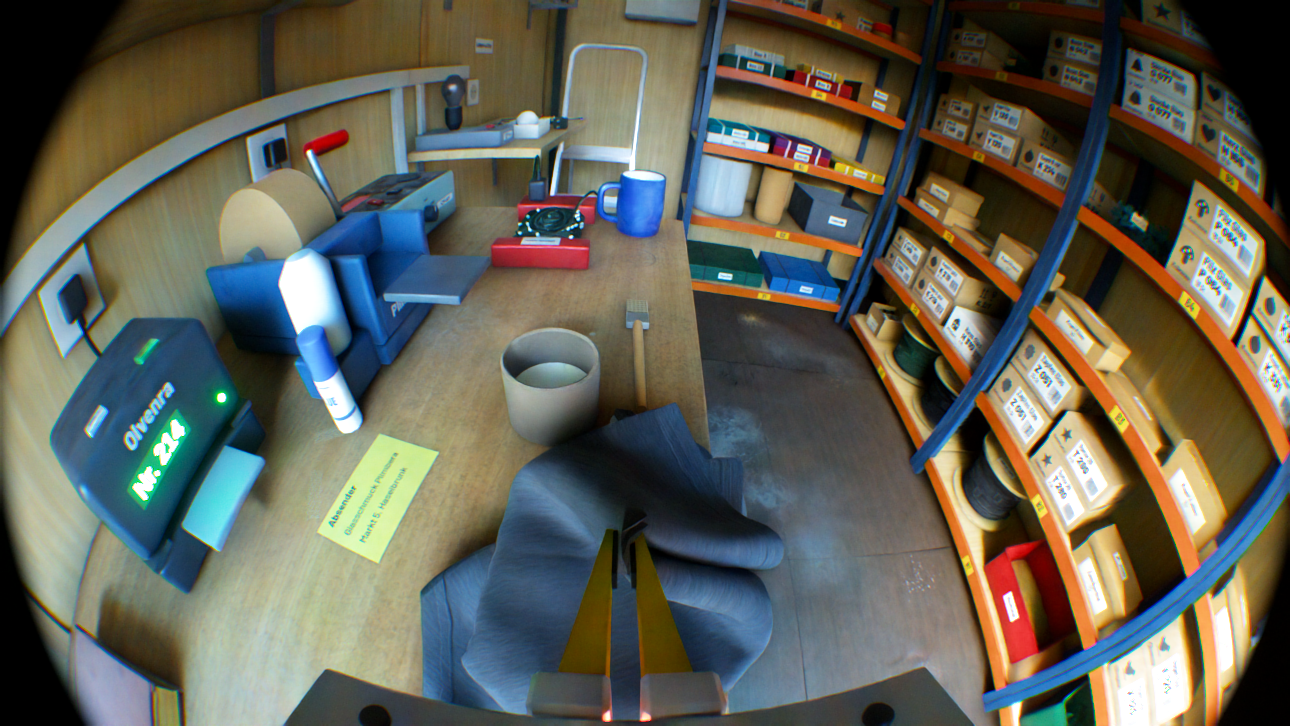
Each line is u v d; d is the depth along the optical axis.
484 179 1.255
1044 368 0.894
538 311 0.440
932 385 1.561
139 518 0.100
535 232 0.531
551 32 1.493
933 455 1.411
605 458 0.254
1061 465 0.781
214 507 0.162
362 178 0.614
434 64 0.714
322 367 0.239
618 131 2.007
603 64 1.734
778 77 1.458
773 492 1.375
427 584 0.196
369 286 0.287
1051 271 0.815
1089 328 0.693
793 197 2.137
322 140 0.303
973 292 1.330
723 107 1.891
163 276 0.221
